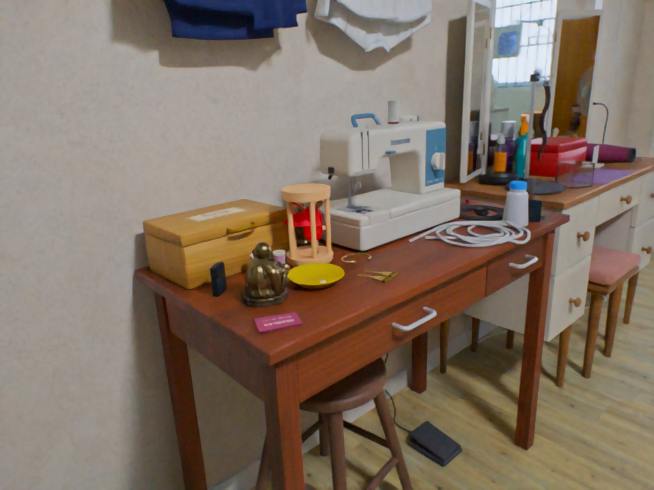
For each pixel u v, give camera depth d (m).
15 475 0.980
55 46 0.879
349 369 0.858
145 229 0.999
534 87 1.513
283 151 1.261
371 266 0.996
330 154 1.079
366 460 1.499
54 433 1.014
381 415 1.239
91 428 1.065
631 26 2.635
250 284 0.838
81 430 1.051
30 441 0.986
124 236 1.029
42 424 0.995
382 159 1.521
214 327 0.802
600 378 1.850
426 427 1.564
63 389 1.008
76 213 0.957
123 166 0.999
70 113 0.915
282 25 1.063
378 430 1.626
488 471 1.435
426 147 1.197
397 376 1.800
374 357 0.900
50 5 0.862
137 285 1.070
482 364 1.976
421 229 1.191
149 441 1.168
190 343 0.985
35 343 0.955
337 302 0.836
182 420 1.127
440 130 1.222
